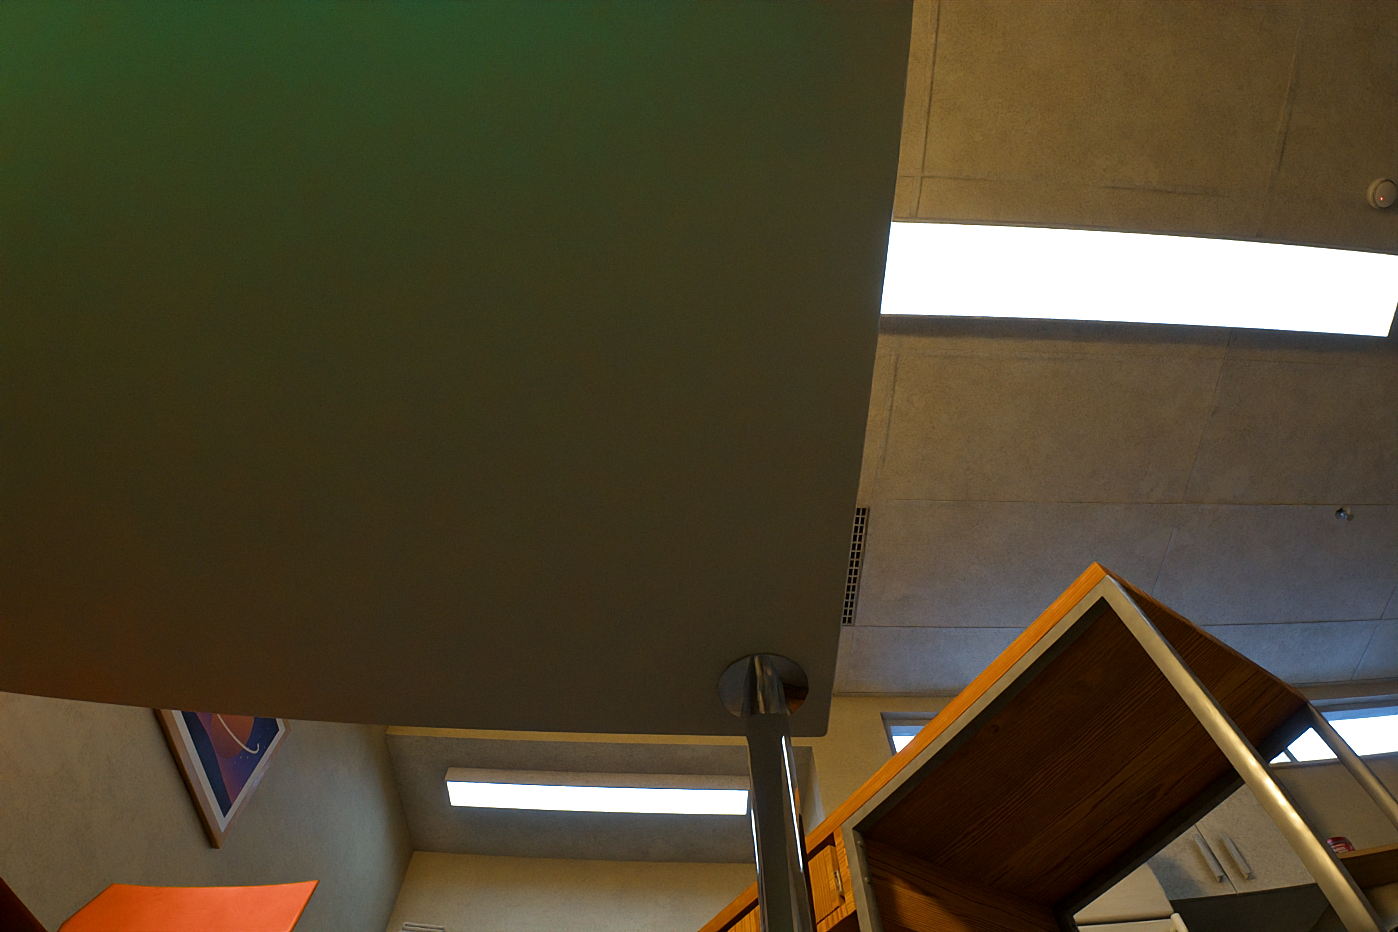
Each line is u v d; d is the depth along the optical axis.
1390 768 2.823
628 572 0.707
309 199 0.569
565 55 0.528
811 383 0.629
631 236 0.581
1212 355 2.672
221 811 1.866
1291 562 3.043
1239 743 0.710
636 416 0.642
